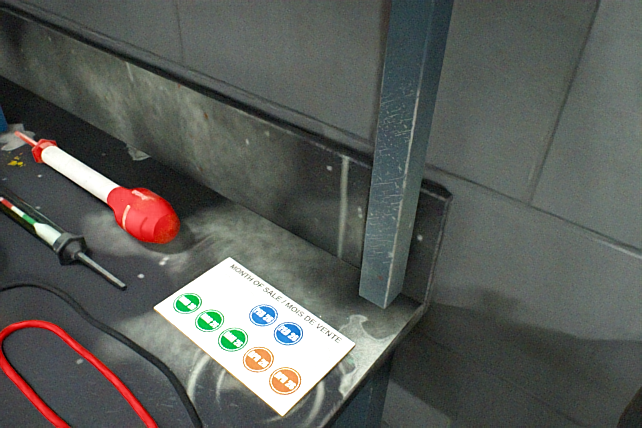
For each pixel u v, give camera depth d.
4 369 0.426
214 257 0.542
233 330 0.464
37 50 0.740
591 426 0.492
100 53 0.644
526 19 0.357
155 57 0.634
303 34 0.479
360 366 0.445
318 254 0.550
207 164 0.616
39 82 0.785
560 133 0.379
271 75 0.529
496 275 0.476
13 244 0.547
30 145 0.694
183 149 0.632
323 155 0.492
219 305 0.487
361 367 0.444
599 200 0.385
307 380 0.428
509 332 0.499
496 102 0.398
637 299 0.404
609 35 0.331
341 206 0.510
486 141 0.418
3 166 0.655
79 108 0.746
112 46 0.679
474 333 0.527
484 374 0.547
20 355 0.442
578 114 0.365
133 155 0.684
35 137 0.710
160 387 0.423
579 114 0.365
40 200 0.605
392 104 0.377
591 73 0.348
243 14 0.513
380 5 0.418
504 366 0.524
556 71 0.361
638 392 0.425
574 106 0.364
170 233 0.528
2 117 0.709
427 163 0.463
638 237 0.381
